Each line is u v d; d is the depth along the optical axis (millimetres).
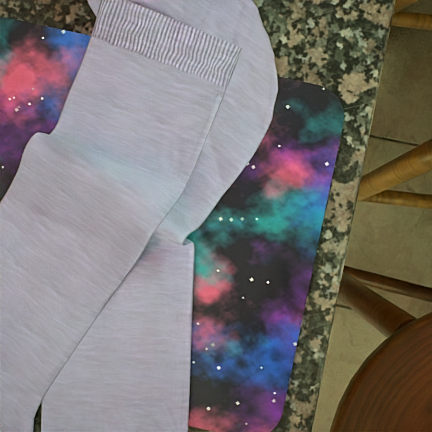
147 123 372
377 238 1279
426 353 616
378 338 1273
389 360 617
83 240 370
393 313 674
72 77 377
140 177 357
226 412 371
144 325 370
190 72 373
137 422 369
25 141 376
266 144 377
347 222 379
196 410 371
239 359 372
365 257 1278
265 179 376
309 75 381
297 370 376
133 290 371
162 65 373
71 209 366
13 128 376
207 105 373
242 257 374
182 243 350
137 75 373
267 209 375
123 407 369
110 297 370
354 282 824
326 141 377
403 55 1292
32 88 377
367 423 613
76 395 369
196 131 372
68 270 369
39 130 376
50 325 368
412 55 1292
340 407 623
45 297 369
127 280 371
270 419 371
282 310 373
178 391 369
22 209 371
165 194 358
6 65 377
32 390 368
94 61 375
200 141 372
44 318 369
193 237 375
